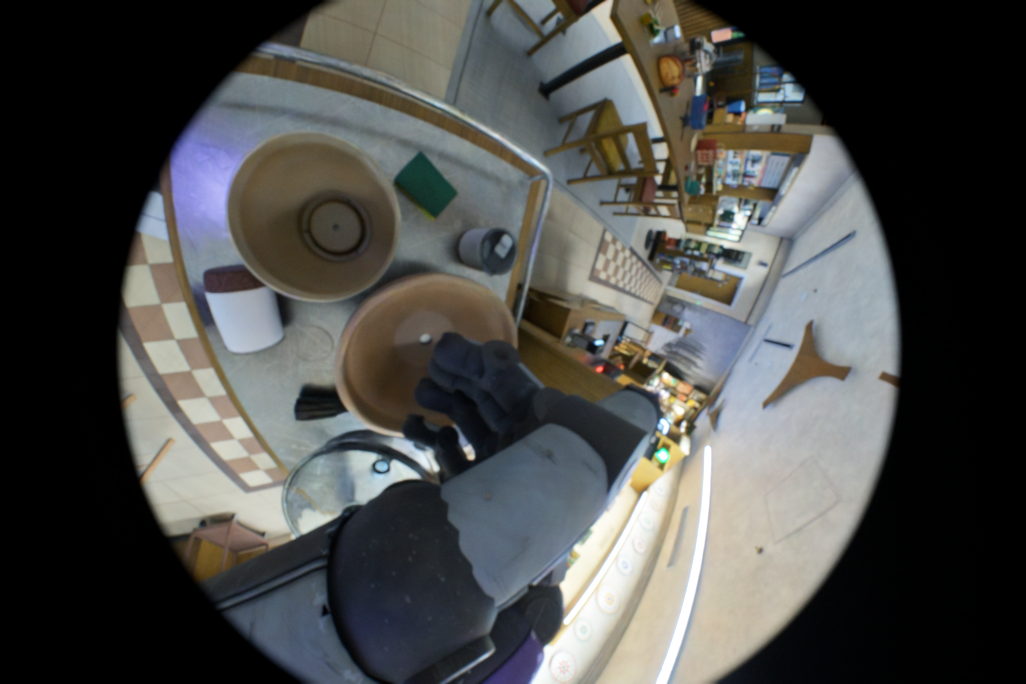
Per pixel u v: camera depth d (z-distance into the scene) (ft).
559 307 2.786
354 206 0.622
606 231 6.827
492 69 2.207
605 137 2.643
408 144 0.618
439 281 0.664
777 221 7.370
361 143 0.517
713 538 3.841
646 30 1.122
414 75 1.763
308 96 0.312
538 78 2.663
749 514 3.205
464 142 0.736
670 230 11.609
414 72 1.732
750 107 5.692
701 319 14.887
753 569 1.910
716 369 14.074
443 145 0.697
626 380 8.529
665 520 7.330
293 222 0.483
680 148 3.300
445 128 0.659
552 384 1.248
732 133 4.359
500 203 1.022
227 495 2.319
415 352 1.131
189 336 1.412
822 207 3.967
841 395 2.052
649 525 7.110
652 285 13.912
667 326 16.662
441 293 0.893
